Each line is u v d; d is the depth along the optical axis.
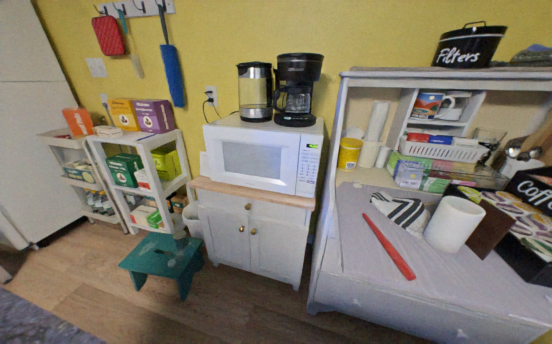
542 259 0.331
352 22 0.738
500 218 0.366
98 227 1.446
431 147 0.653
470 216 0.362
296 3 0.761
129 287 1.039
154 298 0.989
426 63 0.729
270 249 0.911
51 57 1.165
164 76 1.081
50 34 1.179
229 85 0.994
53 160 1.237
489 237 0.383
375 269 0.374
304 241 0.810
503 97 0.695
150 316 0.914
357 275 0.373
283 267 0.945
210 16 0.873
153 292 1.016
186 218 1.217
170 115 1.130
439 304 0.667
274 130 0.656
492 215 0.380
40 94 1.140
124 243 1.311
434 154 0.661
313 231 1.281
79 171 1.200
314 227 1.263
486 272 0.371
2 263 1.161
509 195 0.519
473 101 0.650
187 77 1.042
